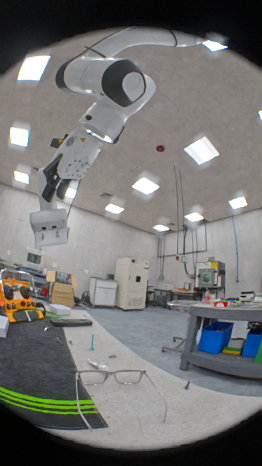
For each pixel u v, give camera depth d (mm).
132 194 4033
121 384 170
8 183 3255
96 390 136
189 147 2187
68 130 1868
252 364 474
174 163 2634
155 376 206
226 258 4118
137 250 6432
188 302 1999
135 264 4613
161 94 1177
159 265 6838
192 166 2612
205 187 3196
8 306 325
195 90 959
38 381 98
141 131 1961
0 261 2575
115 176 3296
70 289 3315
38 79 534
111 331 2256
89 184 3668
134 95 140
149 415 74
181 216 4998
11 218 3427
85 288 4706
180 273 5658
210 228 4968
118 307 4624
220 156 2112
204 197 3625
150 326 2794
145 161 2712
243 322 2286
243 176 2387
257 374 334
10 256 3255
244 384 378
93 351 305
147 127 1861
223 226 4489
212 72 510
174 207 4459
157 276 6739
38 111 1230
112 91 115
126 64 69
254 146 1495
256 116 874
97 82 94
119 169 3034
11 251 3307
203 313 1145
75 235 4865
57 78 83
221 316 971
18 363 115
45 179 249
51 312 544
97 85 100
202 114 1360
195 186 3252
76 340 349
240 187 2779
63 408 56
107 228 5722
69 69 68
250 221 3567
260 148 1452
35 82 564
